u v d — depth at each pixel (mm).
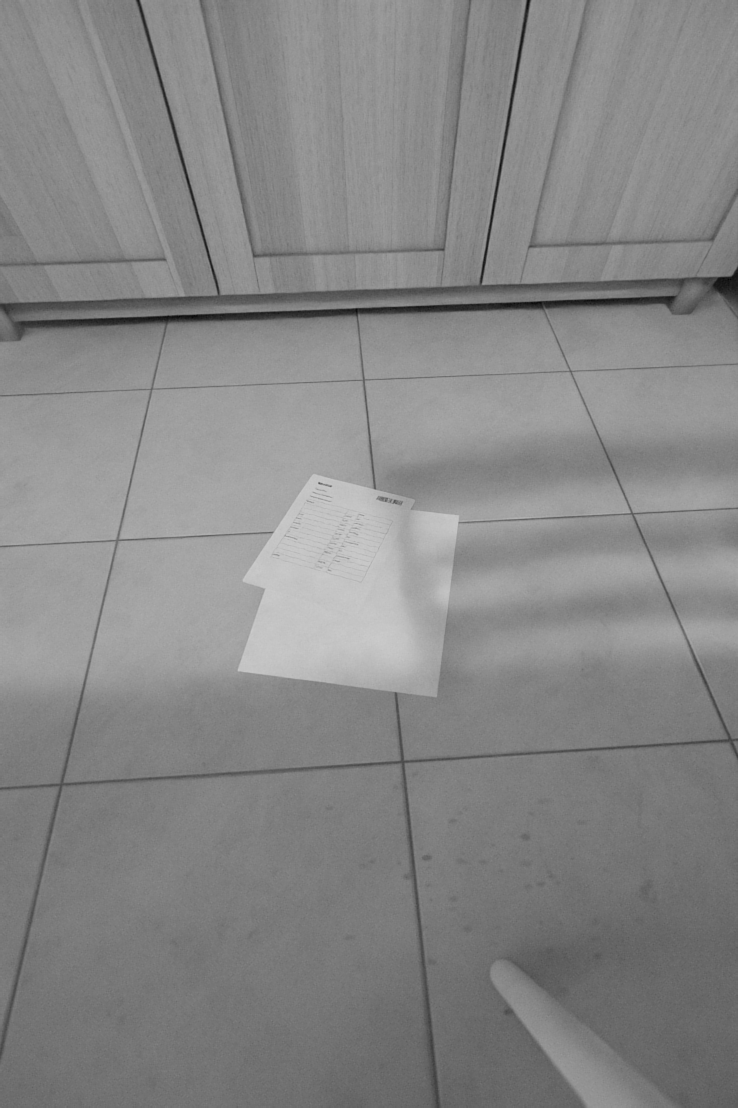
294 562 699
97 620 655
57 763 563
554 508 750
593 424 842
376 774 556
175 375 909
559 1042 304
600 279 897
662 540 719
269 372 913
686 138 735
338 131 702
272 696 602
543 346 951
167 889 501
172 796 545
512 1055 437
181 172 725
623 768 559
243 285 867
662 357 934
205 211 768
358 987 461
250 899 496
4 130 679
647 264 880
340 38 625
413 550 710
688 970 467
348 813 536
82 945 478
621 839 523
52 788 549
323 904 494
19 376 909
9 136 685
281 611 661
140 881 504
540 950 475
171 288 864
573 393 882
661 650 632
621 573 691
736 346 950
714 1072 431
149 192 743
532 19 616
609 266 879
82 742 575
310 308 950
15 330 948
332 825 530
